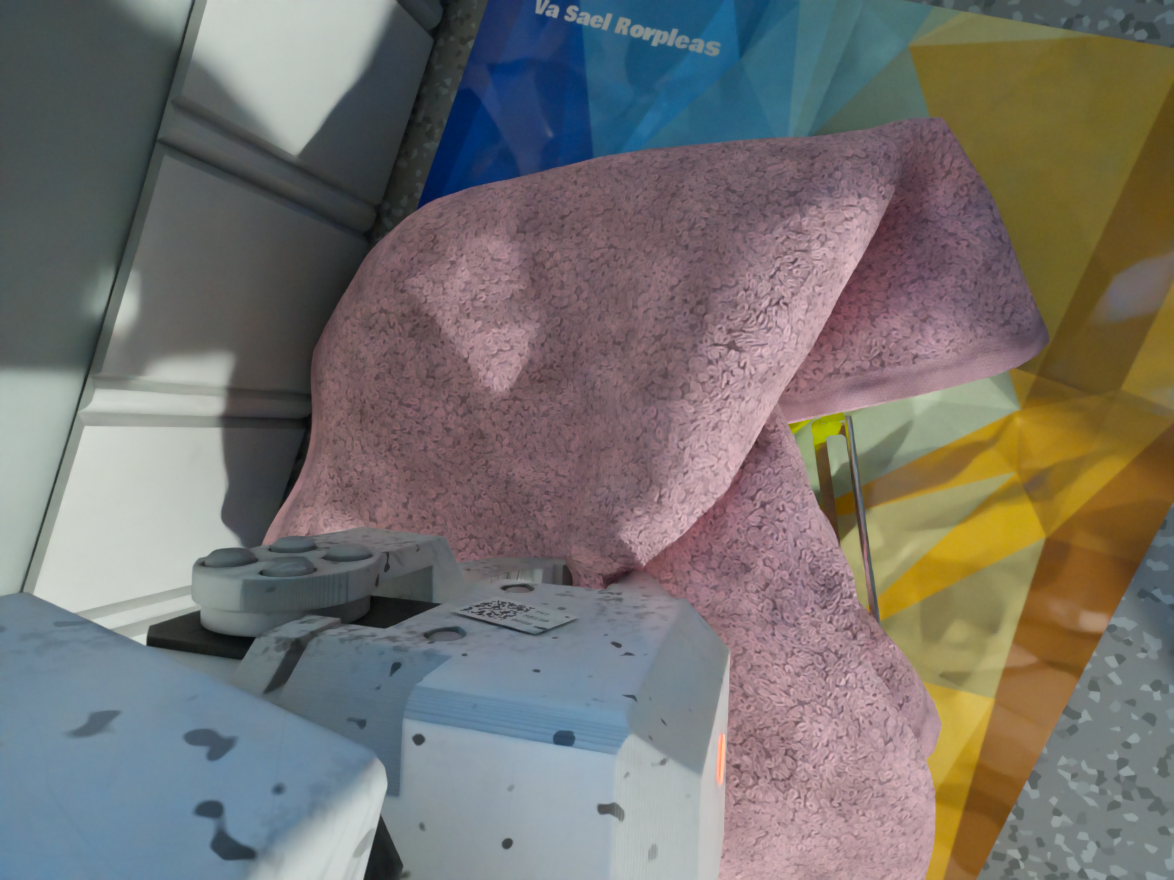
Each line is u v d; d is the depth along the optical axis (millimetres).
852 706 127
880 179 132
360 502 158
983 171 159
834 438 170
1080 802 153
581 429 150
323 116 180
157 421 173
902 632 164
